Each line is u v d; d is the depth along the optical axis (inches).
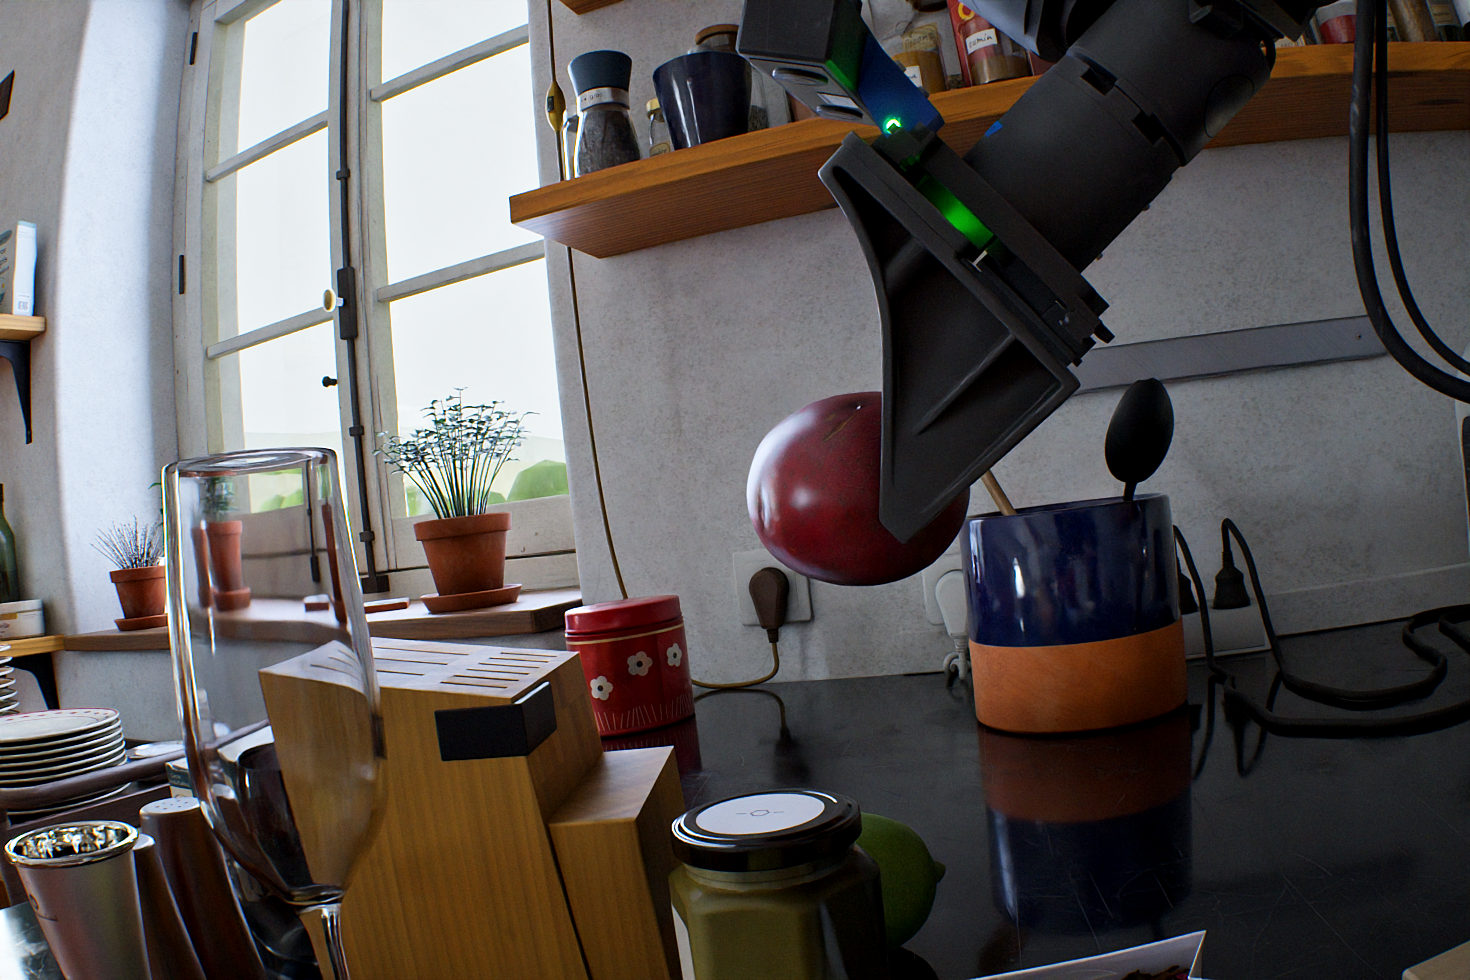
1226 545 34.51
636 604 35.68
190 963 11.53
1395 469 33.92
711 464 43.28
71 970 7.98
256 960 13.89
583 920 12.71
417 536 47.50
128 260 66.11
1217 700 27.76
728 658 43.22
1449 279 32.75
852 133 11.38
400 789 12.82
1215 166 35.98
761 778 27.20
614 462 44.80
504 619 43.02
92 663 57.97
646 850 12.90
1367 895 13.06
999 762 25.48
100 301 63.47
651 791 14.03
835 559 13.54
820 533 13.41
